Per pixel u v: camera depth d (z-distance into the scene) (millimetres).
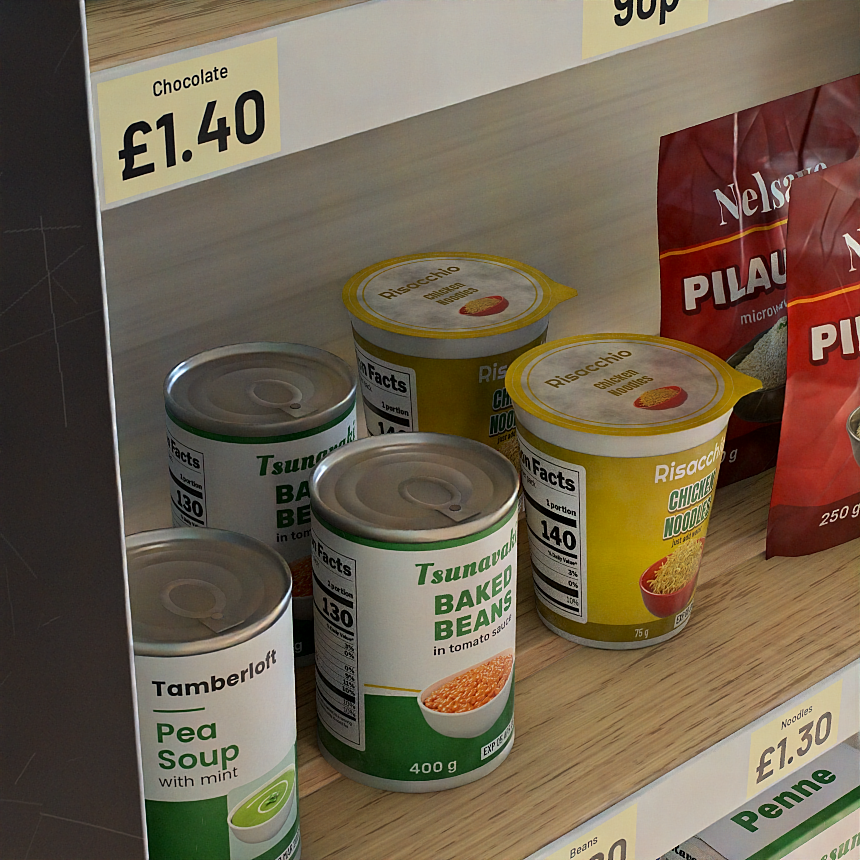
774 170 979
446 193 1069
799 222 891
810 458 942
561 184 1124
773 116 968
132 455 988
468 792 812
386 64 602
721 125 947
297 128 588
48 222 203
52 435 212
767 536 955
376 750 807
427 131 1046
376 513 780
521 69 639
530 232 1120
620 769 825
